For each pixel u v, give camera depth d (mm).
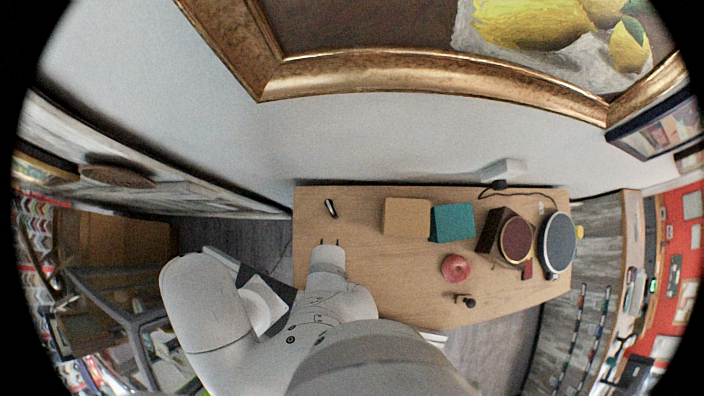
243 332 145
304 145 375
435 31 121
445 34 123
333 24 119
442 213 519
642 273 468
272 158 433
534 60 123
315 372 54
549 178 564
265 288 489
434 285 569
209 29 89
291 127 305
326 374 51
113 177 263
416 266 577
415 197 611
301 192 602
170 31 93
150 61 113
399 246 586
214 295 139
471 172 541
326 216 593
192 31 104
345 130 323
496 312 556
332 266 397
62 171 120
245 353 133
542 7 68
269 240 1404
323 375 50
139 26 68
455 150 394
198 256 153
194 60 138
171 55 119
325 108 259
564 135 267
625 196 605
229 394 104
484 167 492
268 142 352
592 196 957
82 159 167
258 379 115
